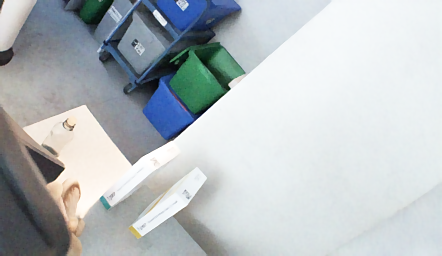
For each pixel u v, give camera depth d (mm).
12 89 1729
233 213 799
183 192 576
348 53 623
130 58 2442
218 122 752
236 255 829
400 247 554
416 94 594
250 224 792
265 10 2636
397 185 650
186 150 798
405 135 621
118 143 2142
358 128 652
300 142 701
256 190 763
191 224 849
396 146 633
